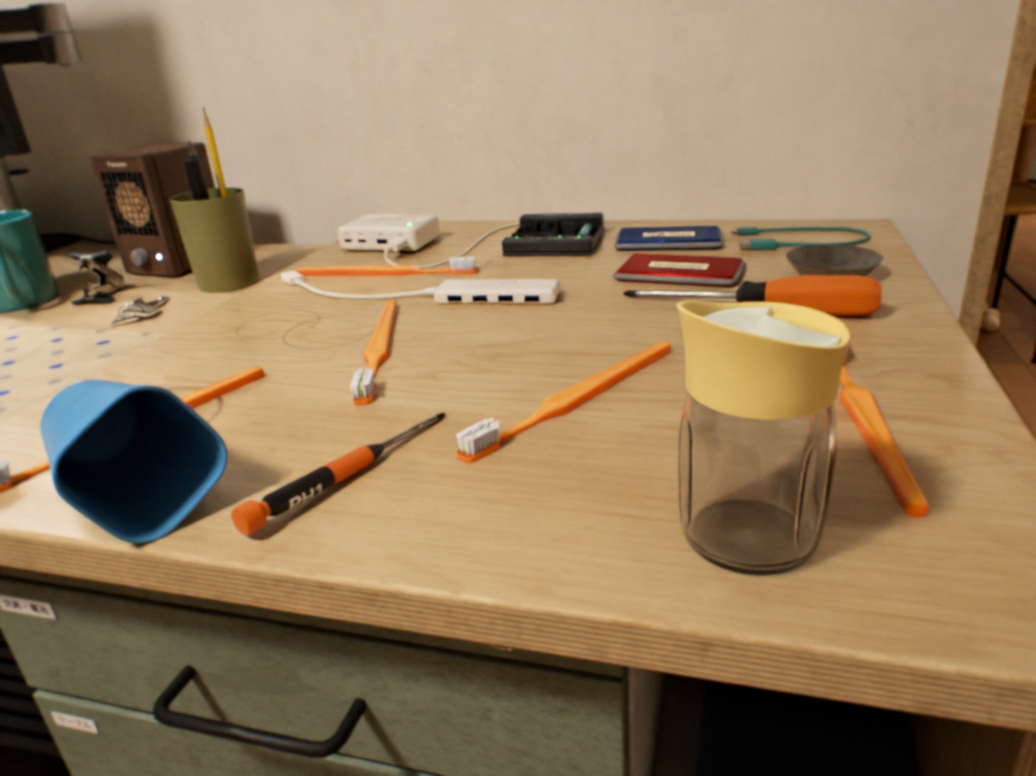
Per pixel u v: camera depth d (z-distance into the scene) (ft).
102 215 3.463
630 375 1.563
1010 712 0.828
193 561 1.104
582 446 1.314
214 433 1.180
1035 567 0.959
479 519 1.138
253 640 1.331
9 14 2.734
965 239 2.520
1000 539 1.013
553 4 2.555
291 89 2.945
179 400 1.135
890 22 2.316
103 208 3.444
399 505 1.187
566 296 2.049
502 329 1.856
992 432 1.261
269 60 2.919
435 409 1.484
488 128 2.799
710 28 2.457
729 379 0.870
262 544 1.119
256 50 2.916
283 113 2.998
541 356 1.687
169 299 2.505
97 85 3.175
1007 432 1.258
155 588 1.156
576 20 2.557
